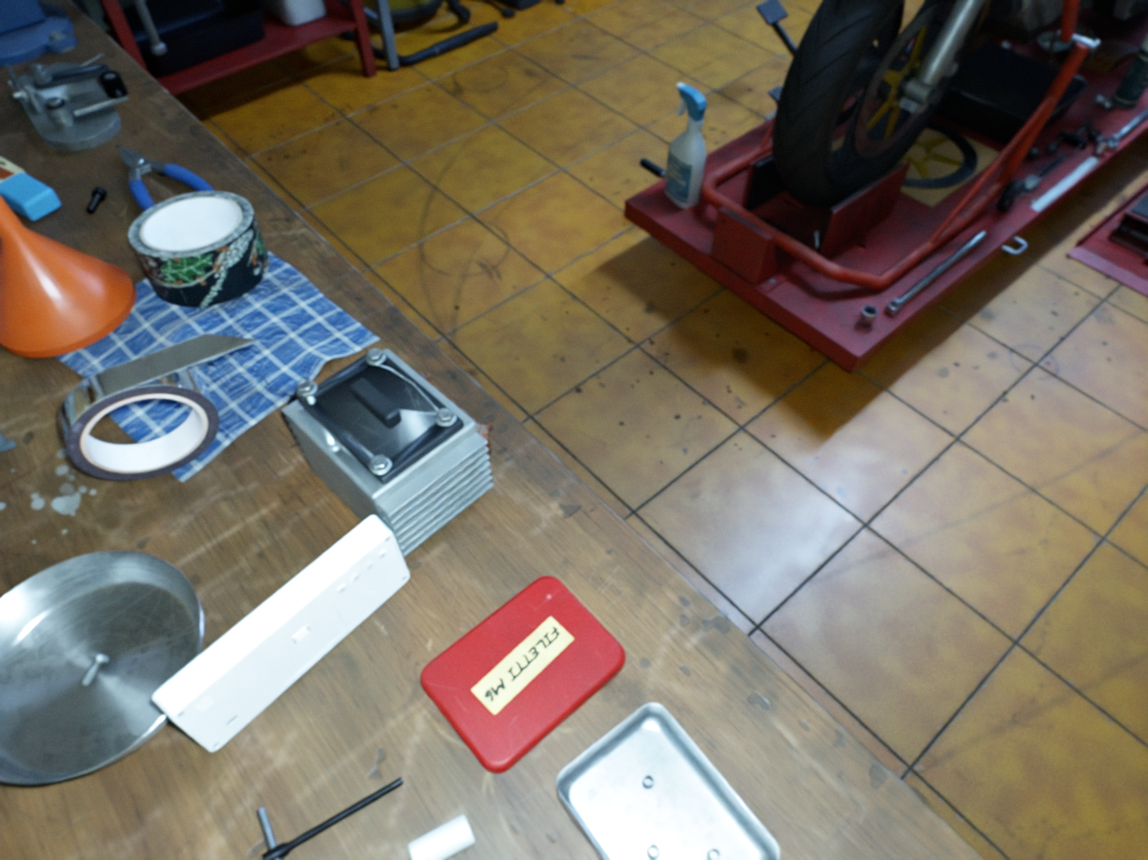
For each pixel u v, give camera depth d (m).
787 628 1.493
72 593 0.539
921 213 1.931
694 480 1.697
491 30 2.872
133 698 0.498
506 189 2.321
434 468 0.543
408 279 2.085
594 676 0.509
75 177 0.852
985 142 2.114
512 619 0.533
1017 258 2.133
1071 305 2.022
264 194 0.834
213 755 0.489
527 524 0.589
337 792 0.476
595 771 0.482
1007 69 2.245
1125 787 1.322
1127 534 1.616
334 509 0.597
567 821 0.466
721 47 2.826
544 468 0.620
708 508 1.655
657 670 0.522
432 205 2.276
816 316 1.715
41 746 0.480
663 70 2.730
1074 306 2.020
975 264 1.821
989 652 1.464
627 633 0.537
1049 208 1.973
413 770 0.484
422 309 2.016
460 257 2.138
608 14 2.978
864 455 1.737
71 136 0.878
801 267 1.812
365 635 0.537
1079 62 1.613
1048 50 2.404
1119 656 1.459
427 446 0.534
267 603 0.484
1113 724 1.385
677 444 1.756
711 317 1.998
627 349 1.931
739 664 0.524
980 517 1.640
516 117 2.553
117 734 0.484
